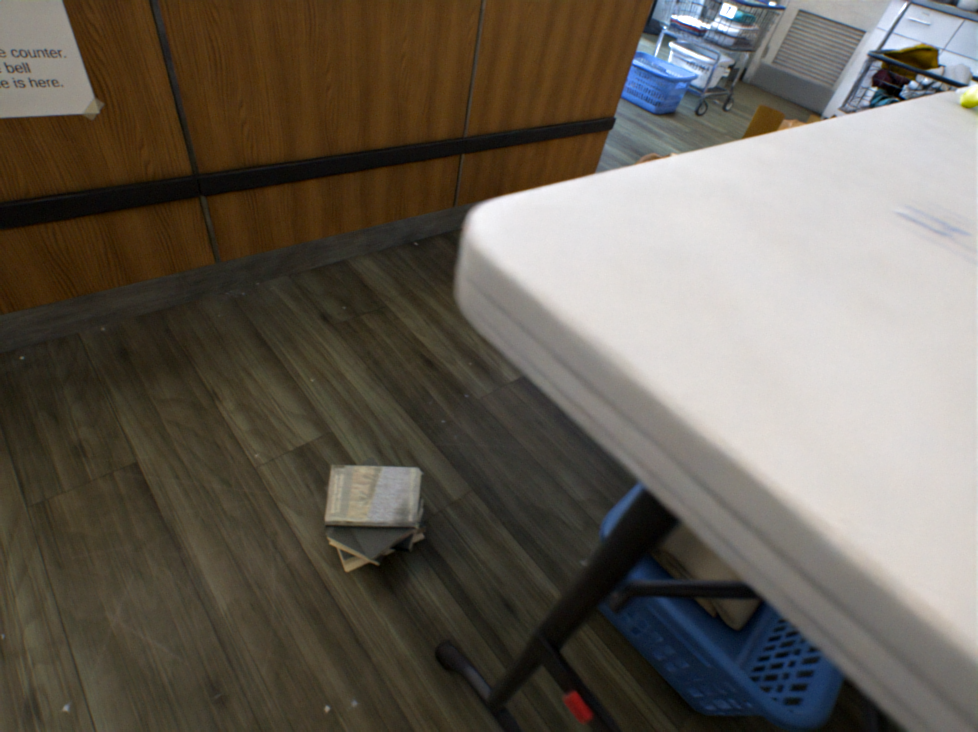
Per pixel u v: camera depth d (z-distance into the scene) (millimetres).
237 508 996
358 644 870
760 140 457
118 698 761
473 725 820
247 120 1167
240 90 1118
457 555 1013
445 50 1383
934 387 231
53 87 916
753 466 177
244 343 1298
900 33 3452
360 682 832
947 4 3463
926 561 161
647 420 202
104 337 1227
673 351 212
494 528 1069
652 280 250
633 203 309
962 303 299
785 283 274
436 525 1049
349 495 915
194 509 978
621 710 876
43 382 1110
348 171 1408
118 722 742
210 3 987
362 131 1375
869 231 351
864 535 163
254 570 922
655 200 318
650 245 275
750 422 191
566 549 1067
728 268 273
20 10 831
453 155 1642
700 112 3578
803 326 246
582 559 1058
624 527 358
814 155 456
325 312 1436
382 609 916
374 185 1514
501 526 1075
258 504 1009
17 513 914
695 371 206
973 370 248
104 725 737
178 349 1244
